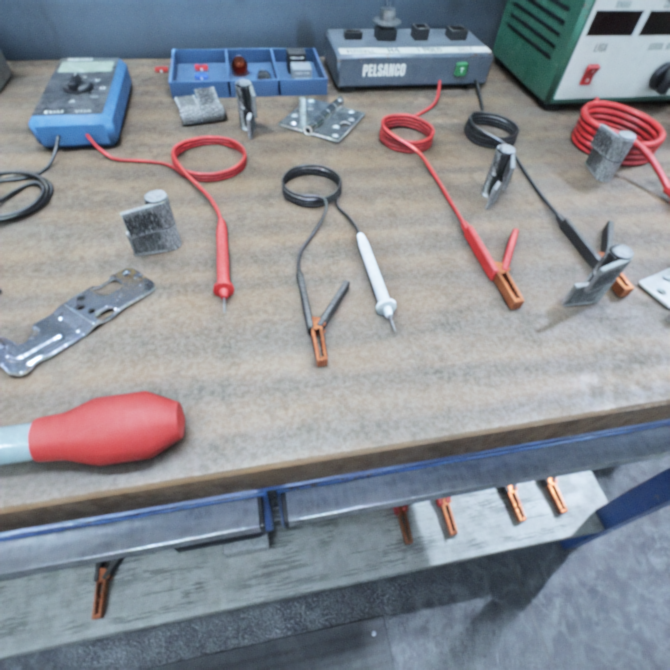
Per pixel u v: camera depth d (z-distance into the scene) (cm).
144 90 61.3
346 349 34.6
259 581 85.0
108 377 31.9
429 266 41.3
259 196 46.9
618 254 35.3
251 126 53.6
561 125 61.3
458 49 64.0
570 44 56.9
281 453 28.9
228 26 67.9
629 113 58.7
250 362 33.3
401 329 36.2
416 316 37.2
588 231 46.1
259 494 36.4
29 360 31.7
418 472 38.5
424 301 38.4
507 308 38.4
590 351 35.8
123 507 28.9
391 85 64.8
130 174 48.2
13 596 81.3
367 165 52.0
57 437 25.6
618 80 61.7
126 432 25.6
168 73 65.2
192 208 45.0
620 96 63.8
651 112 65.6
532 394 32.9
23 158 49.1
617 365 35.0
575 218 47.4
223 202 45.9
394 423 30.7
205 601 82.5
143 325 35.0
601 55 58.5
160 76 64.4
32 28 63.6
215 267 39.7
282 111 59.5
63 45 65.8
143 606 81.4
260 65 68.2
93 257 39.6
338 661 93.4
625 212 48.7
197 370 32.6
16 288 36.8
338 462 29.9
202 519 35.1
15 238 40.7
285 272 39.7
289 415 30.7
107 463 26.5
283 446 29.2
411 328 36.3
